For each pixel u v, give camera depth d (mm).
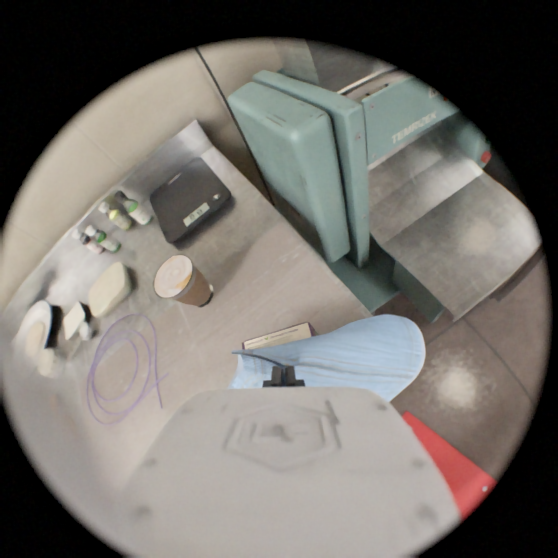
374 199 491
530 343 860
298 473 63
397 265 481
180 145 559
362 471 63
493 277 388
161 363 416
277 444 78
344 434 81
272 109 310
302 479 61
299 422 91
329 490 57
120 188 566
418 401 966
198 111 542
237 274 421
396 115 289
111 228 632
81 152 481
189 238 503
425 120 315
